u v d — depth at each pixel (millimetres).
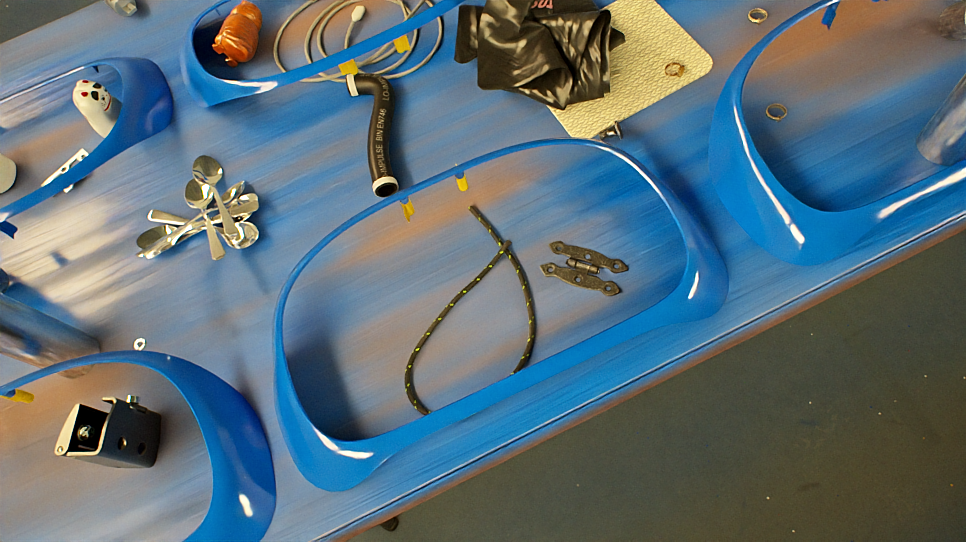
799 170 654
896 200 595
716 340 600
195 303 688
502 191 693
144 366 665
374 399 617
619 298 624
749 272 617
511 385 573
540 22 716
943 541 1151
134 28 881
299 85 796
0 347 579
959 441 1214
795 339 1334
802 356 1318
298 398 628
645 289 625
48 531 607
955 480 1188
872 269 623
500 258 660
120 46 870
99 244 738
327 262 686
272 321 666
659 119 703
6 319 568
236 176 751
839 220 593
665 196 612
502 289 645
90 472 626
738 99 634
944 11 683
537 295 637
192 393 593
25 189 787
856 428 1248
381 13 827
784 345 1332
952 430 1223
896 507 1183
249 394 636
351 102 773
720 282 605
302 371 639
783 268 614
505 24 704
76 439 562
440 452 587
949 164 632
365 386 623
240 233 715
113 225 746
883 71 689
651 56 735
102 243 738
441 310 645
